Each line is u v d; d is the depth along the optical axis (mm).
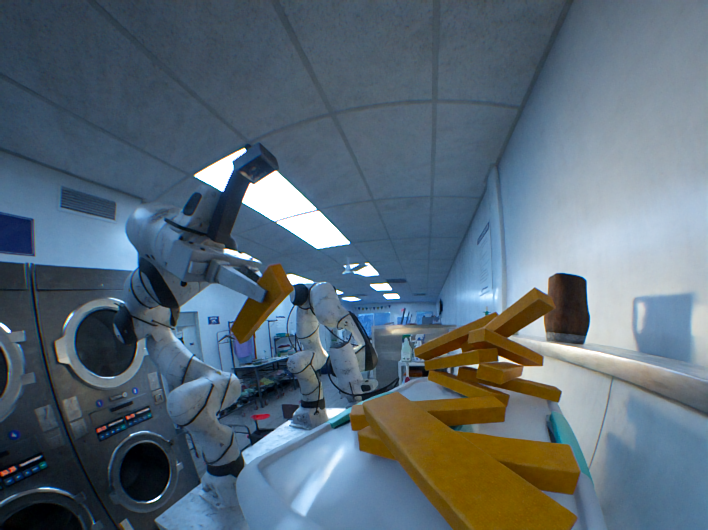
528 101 554
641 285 404
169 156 627
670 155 171
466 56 381
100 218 599
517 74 421
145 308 338
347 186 1597
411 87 586
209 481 555
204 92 362
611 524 228
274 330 5564
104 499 735
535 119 580
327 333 9147
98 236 636
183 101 354
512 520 74
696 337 262
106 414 821
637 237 367
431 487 99
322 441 210
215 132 622
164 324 469
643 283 395
